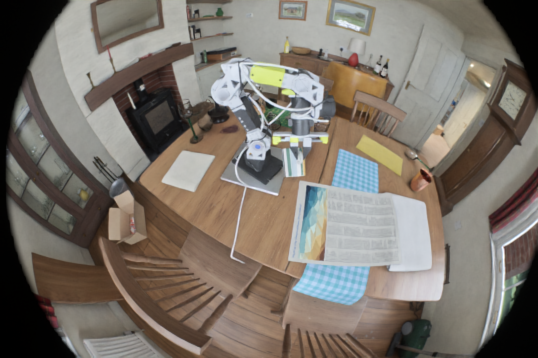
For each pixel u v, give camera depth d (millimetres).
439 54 771
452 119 2208
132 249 917
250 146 486
